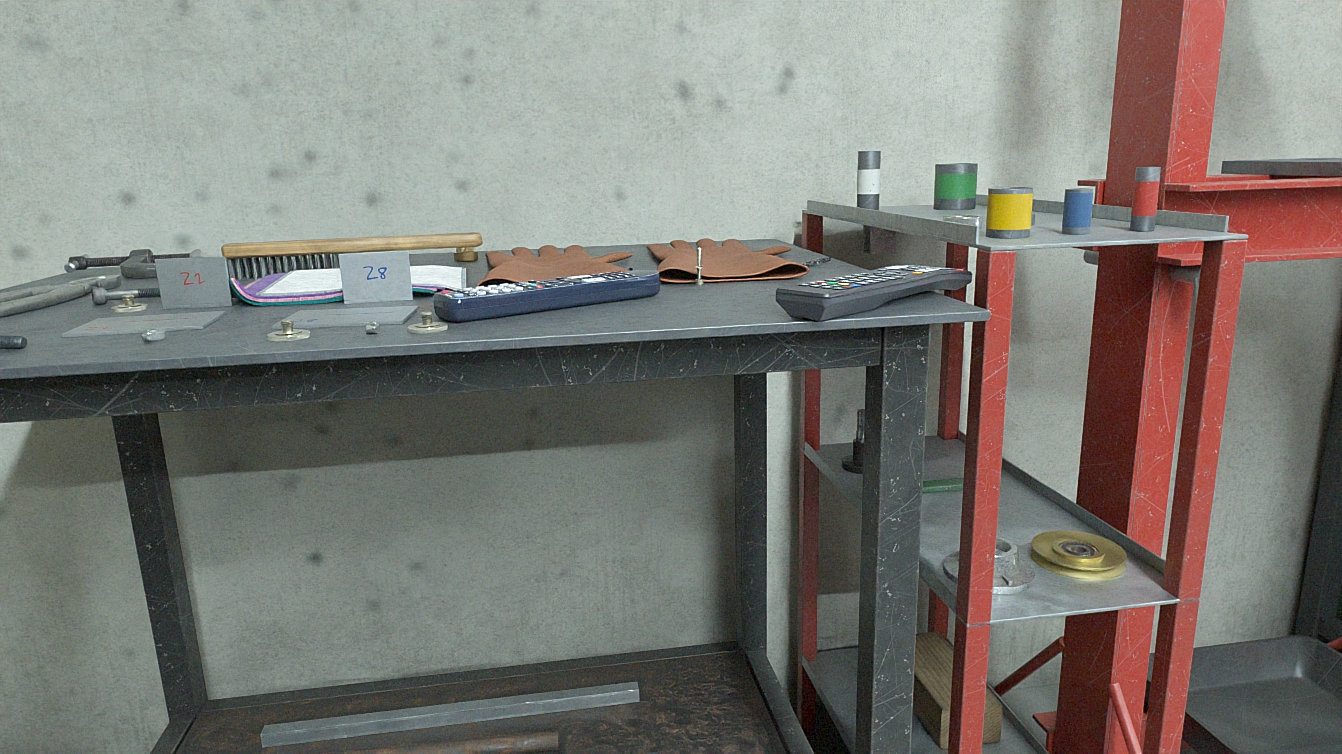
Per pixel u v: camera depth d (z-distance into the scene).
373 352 0.617
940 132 1.313
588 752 1.136
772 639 1.473
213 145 1.158
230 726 1.208
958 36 1.283
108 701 1.314
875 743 0.814
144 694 1.320
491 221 1.238
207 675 1.329
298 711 1.237
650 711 1.216
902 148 1.309
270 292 0.818
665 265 0.881
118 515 1.252
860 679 0.830
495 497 1.336
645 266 1.006
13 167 1.127
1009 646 1.554
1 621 1.260
